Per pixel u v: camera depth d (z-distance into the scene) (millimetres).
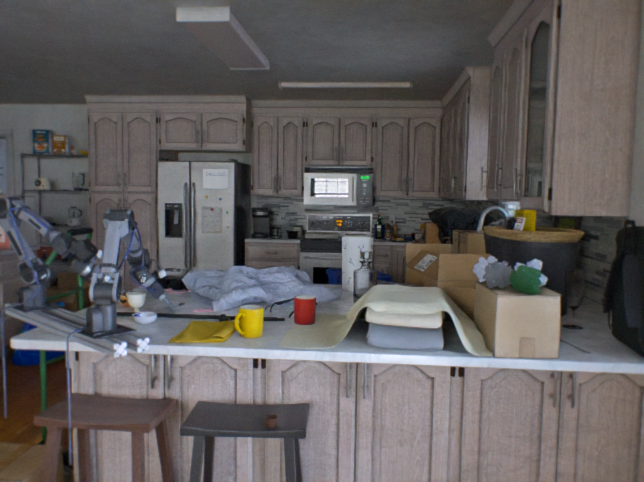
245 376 2146
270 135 6229
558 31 2342
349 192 6140
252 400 2163
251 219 6664
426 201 6462
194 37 3750
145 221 6128
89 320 1752
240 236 6114
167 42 3886
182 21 3148
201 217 5871
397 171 6136
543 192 2429
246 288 2405
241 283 2468
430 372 2083
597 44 2308
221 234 5867
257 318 1897
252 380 2155
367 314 1802
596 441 2052
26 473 2147
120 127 6066
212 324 2059
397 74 4795
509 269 1765
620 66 2307
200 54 4208
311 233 6140
